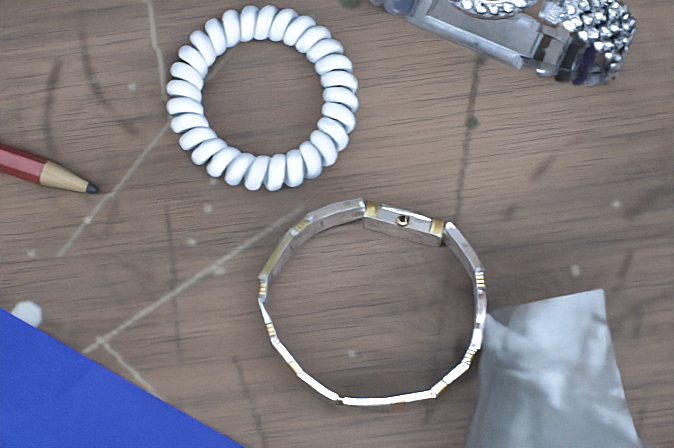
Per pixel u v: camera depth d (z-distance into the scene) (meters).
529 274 0.509
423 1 0.531
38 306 0.509
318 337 0.506
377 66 0.526
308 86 0.525
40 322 0.508
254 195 0.517
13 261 0.513
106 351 0.505
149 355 0.505
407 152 0.519
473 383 0.502
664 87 0.524
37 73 0.527
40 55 0.529
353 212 0.510
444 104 0.523
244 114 0.523
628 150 0.519
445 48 0.528
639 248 0.511
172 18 0.531
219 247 0.513
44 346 0.504
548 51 0.523
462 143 0.520
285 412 0.500
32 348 0.504
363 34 0.529
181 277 0.511
